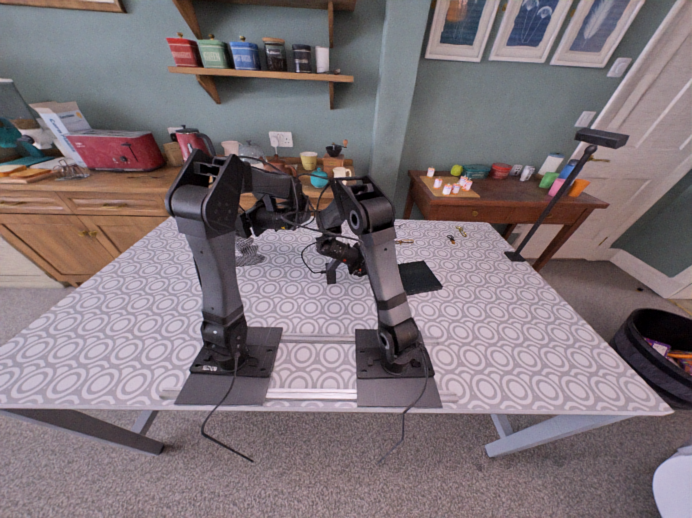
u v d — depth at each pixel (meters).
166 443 1.029
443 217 1.330
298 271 0.808
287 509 0.887
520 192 1.350
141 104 1.324
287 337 0.580
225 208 0.342
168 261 0.822
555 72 1.284
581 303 1.818
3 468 0.945
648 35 1.192
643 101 1.403
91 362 0.530
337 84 1.289
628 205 1.895
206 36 1.143
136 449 0.877
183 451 1.010
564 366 0.570
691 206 1.782
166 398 0.472
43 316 0.622
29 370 0.511
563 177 1.400
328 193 1.179
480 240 1.022
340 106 1.361
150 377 0.509
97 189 1.126
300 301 0.700
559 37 1.187
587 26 1.155
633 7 1.114
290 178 0.520
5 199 1.171
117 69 1.217
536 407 0.494
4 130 1.220
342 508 0.895
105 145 1.193
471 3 1.089
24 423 1.066
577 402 0.505
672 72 1.311
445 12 1.106
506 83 1.311
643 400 0.514
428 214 1.314
